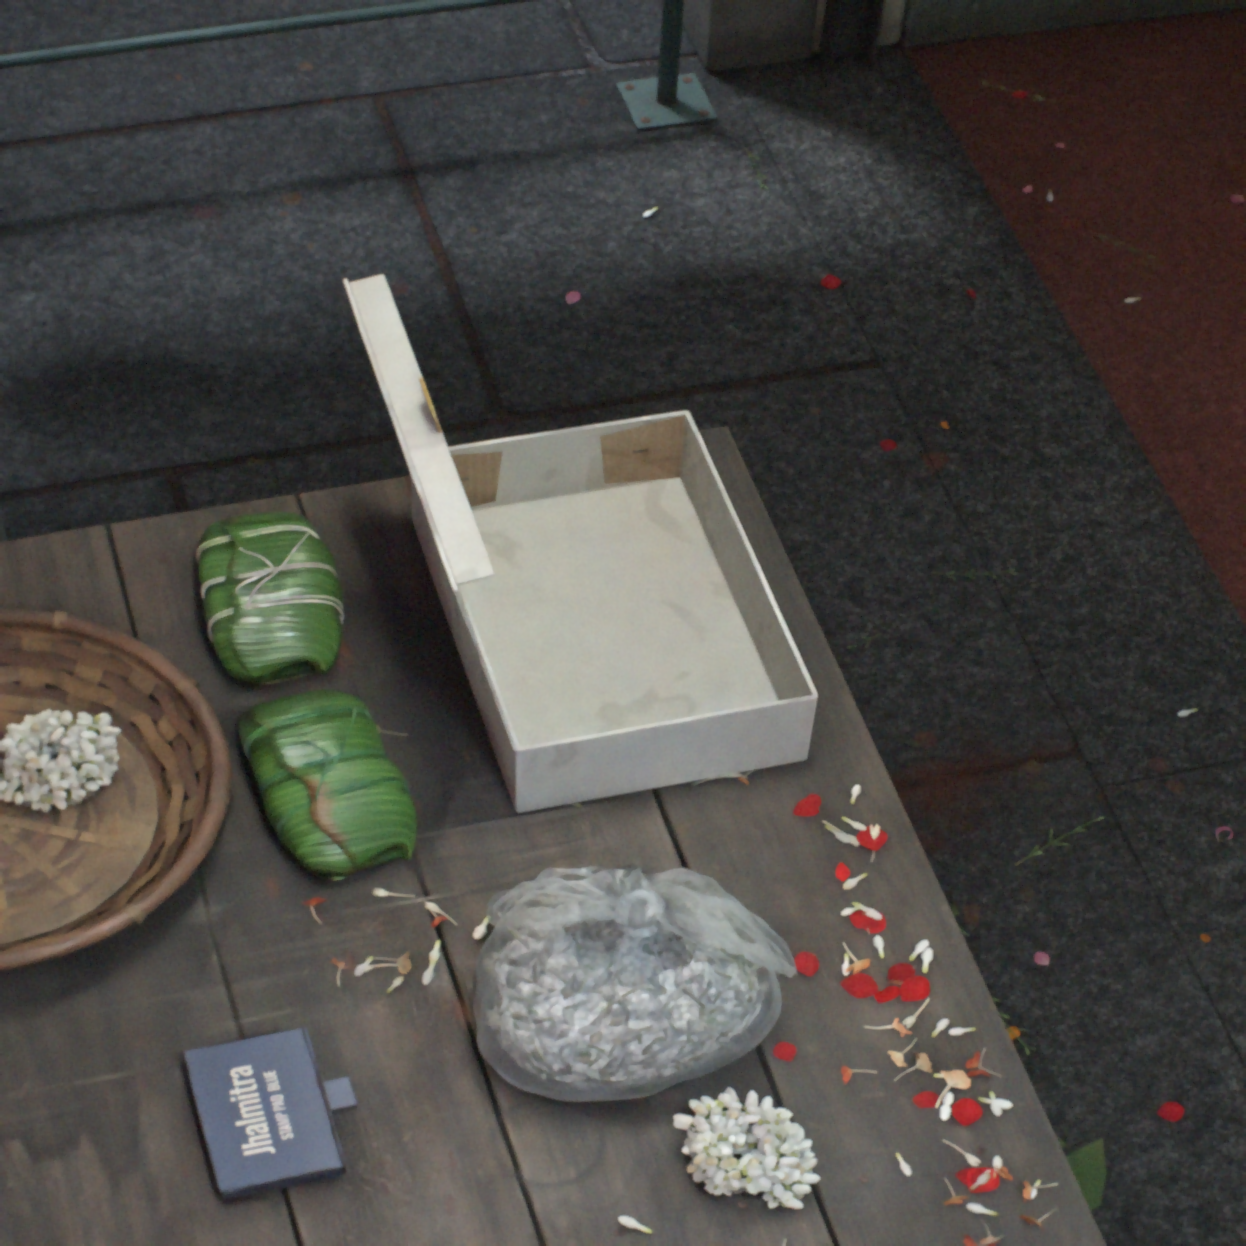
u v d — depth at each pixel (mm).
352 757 1852
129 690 1904
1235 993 2668
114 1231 1668
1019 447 3118
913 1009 1814
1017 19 3588
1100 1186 2522
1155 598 2987
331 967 1802
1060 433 3137
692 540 2058
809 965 1827
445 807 1891
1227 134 3508
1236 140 3502
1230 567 3028
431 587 2017
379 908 1835
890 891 1874
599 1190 1712
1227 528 3065
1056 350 3224
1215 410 3183
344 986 1794
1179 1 3641
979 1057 1790
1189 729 2874
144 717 1900
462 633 1937
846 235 3327
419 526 2024
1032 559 3011
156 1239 1667
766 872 1876
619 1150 1732
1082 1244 1712
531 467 2038
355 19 3195
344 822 1823
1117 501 3076
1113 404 3173
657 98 3454
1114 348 3237
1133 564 3017
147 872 1839
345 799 1829
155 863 1830
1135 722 2875
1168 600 2987
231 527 1975
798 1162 1699
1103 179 3433
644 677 1971
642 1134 1740
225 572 1952
